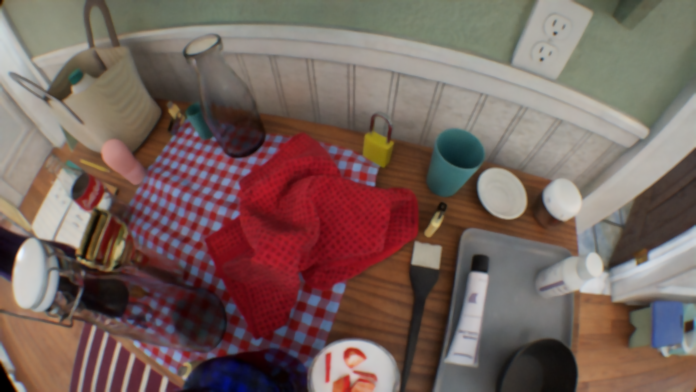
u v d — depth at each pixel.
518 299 0.295
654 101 0.218
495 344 0.268
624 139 0.283
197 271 0.311
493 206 0.362
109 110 0.321
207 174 0.391
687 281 0.602
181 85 0.482
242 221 0.291
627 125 0.257
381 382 0.172
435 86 0.353
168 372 0.240
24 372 0.527
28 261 0.074
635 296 0.819
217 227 0.347
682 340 0.560
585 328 0.906
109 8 0.312
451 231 0.351
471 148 0.339
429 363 0.265
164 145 0.424
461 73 0.311
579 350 0.854
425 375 0.258
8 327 0.638
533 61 0.264
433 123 0.414
